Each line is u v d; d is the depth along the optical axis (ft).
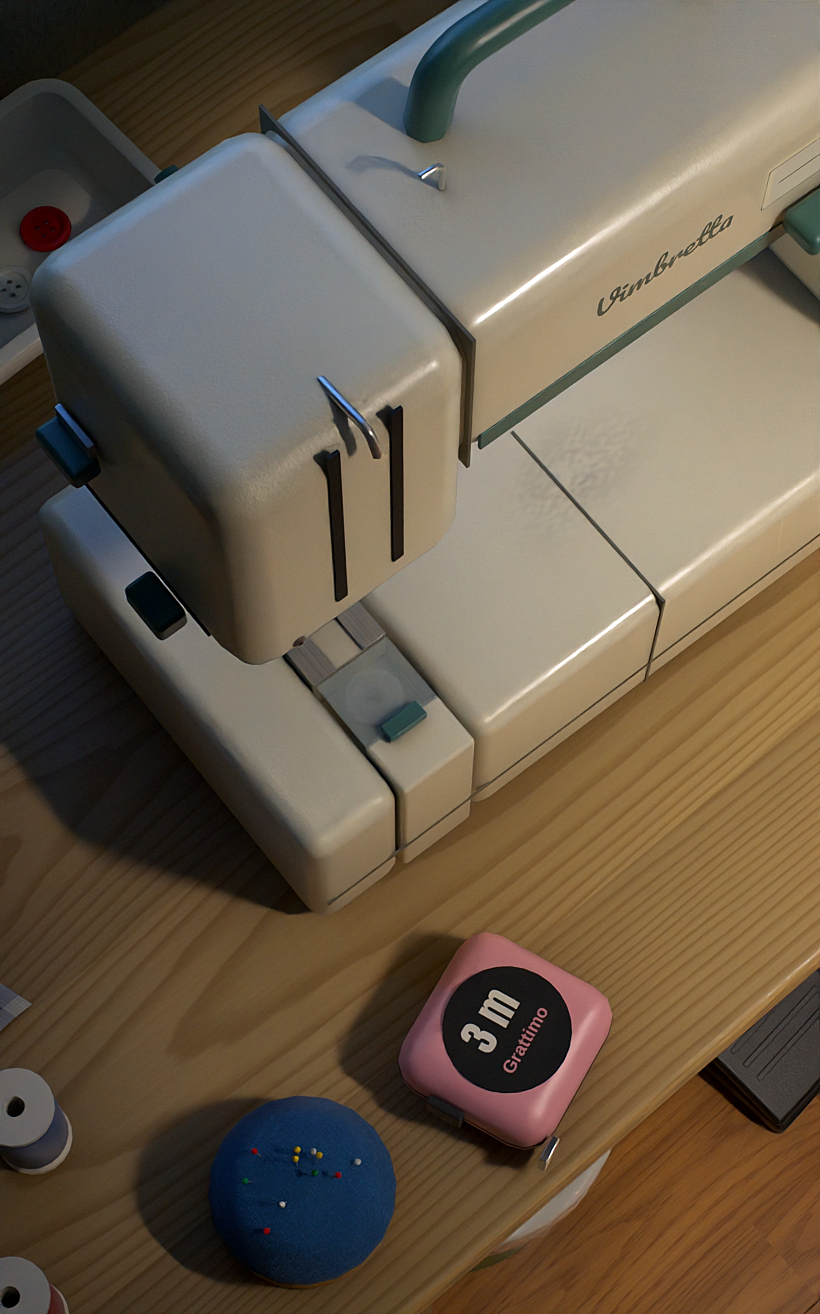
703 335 3.087
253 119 3.539
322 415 2.300
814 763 3.187
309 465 2.298
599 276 2.430
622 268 2.449
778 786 3.175
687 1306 5.308
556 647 2.930
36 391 3.373
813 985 5.414
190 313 2.335
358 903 3.111
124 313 2.334
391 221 2.394
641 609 2.956
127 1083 3.024
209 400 2.301
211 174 2.393
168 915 3.103
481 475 3.012
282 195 2.384
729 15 2.487
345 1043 3.045
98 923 3.098
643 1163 5.421
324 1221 2.836
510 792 3.168
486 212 2.398
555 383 2.564
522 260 2.383
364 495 2.416
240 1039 3.045
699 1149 5.433
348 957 3.085
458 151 2.424
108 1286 2.933
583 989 2.974
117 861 3.128
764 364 3.073
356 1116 2.925
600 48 2.471
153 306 2.337
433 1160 2.993
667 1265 5.339
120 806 3.155
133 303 2.338
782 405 3.052
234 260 2.356
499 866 3.131
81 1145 2.995
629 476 3.014
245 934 3.095
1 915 3.100
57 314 2.351
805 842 3.147
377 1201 2.867
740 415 3.046
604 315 2.514
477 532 2.984
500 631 2.937
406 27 3.601
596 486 3.008
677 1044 3.049
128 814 3.151
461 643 2.931
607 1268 5.336
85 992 3.065
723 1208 5.386
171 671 2.918
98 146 3.422
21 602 3.258
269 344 2.323
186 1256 2.947
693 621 3.117
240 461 2.279
